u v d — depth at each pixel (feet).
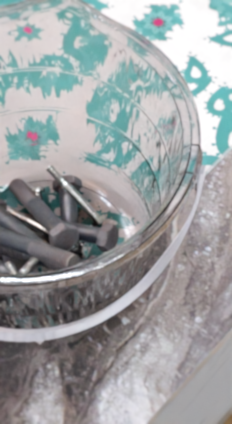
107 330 3.844
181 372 3.762
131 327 3.847
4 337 3.381
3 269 3.829
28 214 3.971
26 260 3.861
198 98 4.304
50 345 3.821
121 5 4.538
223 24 4.478
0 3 4.558
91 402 3.717
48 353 3.807
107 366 3.779
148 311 3.875
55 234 3.724
